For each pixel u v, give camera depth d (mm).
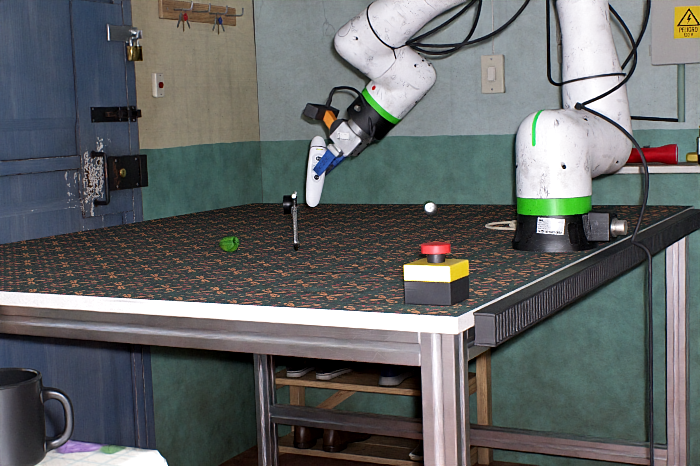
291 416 3337
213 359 3490
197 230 2600
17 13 2700
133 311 1630
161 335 1624
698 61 2990
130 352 3129
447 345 1411
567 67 2138
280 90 3667
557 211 1971
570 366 3331
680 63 3016
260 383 3370
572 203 1973
